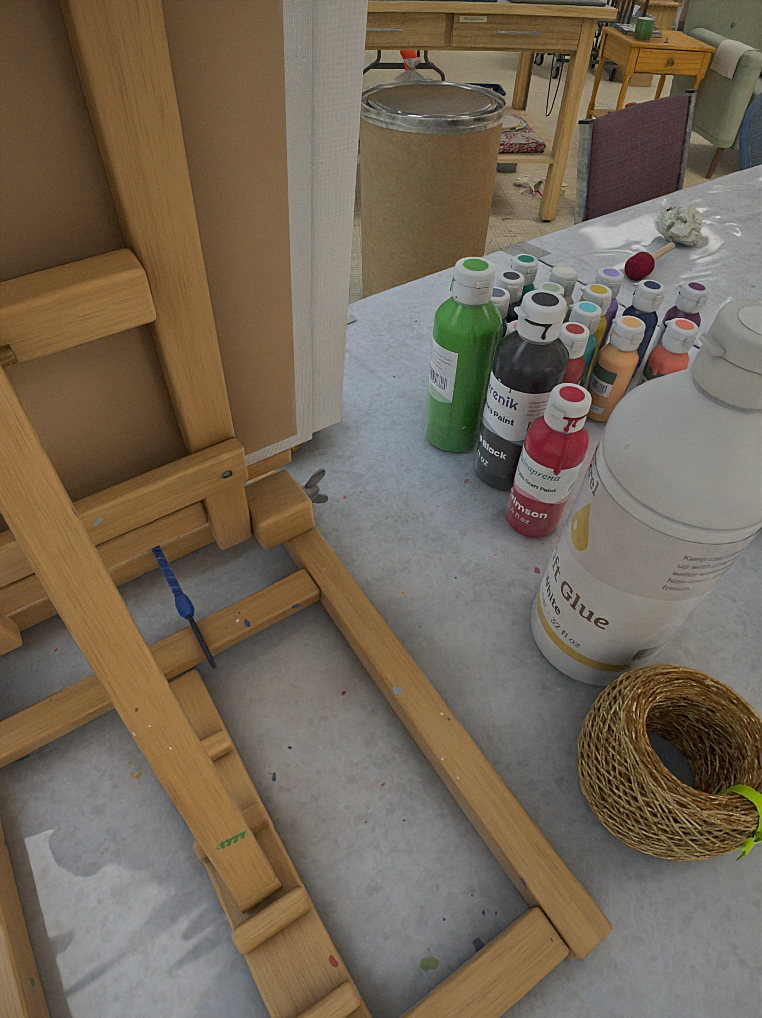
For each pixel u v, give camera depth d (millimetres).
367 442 520
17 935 265
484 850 308
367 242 1765
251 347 296
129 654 221
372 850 308
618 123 916
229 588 417
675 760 339
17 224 190
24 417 189
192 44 178
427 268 1715
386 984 268
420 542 447
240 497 362
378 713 359
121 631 217
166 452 320
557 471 388
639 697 295
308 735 350
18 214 188
